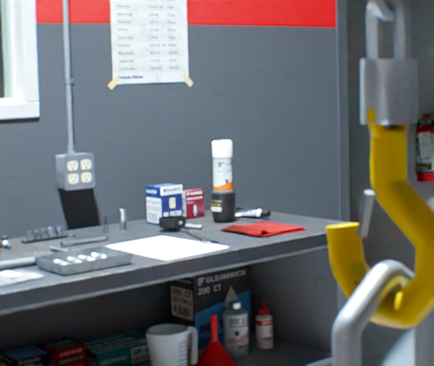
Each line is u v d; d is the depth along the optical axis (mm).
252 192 3332
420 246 445
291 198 3463
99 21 2866
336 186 3620
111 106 2916
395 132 457
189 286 2890
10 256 2419
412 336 4724
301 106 3467
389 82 450
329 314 2800
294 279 2902
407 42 452
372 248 5516
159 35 3018
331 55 3556
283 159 3423
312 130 3513
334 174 3609
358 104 5497
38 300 2061
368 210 479
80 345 2654
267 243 2514
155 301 2987
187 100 3113
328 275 2788
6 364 2567
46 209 2787
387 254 5432
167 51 3043
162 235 2686
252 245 2490
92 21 2850
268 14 3328
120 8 2912
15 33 2724
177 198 2882
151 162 3032
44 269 2230
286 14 3387
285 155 3428
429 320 490
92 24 2850
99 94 2884
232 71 3234
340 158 3608
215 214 2878
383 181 460
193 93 3128
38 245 2572
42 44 2741
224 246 2480
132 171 2985
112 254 2334
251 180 3325
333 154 3598
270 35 3341
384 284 461
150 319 2978
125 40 2933
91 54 2855
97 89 2878
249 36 3276
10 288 2043
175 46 3063
